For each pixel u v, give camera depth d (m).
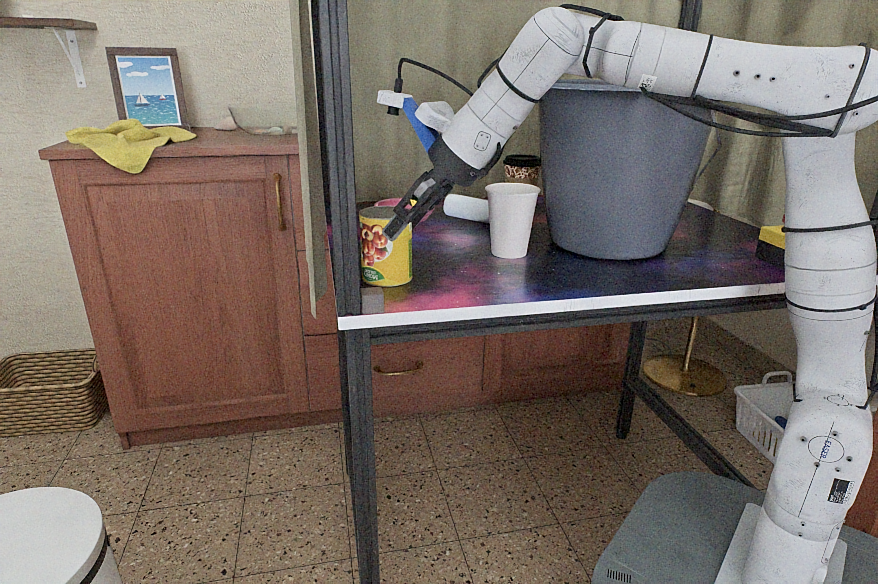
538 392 1.864
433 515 1.388
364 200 1.312
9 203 1.685
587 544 1.310
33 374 1.796
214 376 1.562
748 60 0.601
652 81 0.641
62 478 1.496
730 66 0.607
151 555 1.267
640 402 1.861
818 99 0.591
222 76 1.681
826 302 0.662
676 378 1.971
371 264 0.812
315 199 0.735
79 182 1.308
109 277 1.410
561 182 0.913
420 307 0.752
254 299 1.505
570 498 1.447
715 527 0.968
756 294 0.851
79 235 1.351
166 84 1.535
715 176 1.286
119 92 1.483
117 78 1.476
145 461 1.562
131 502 1.418
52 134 1.642
